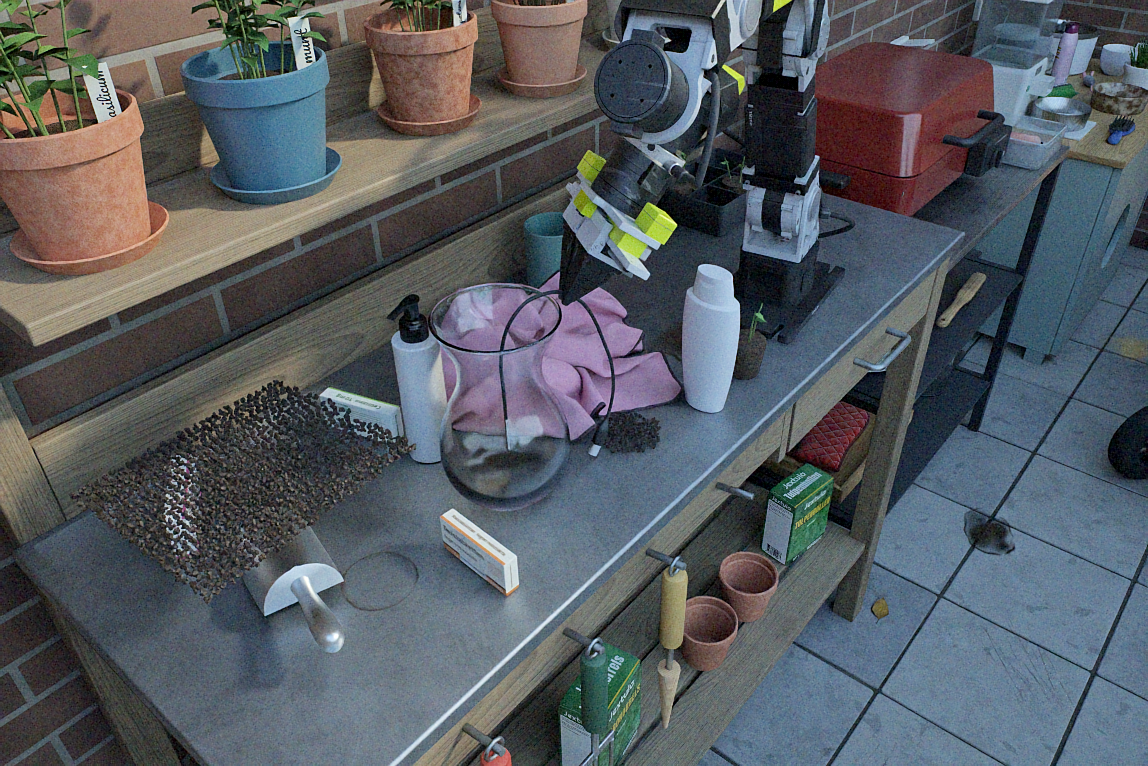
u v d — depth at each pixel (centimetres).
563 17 99.1
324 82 79.3
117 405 89.0
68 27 77.3
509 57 103.7
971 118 162.9
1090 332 270.2
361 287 107.5
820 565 167.1
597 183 77.0
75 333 87.6
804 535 165.9
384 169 87.8
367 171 87.5
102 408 88.6
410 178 88.2
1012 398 244.2
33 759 101.9
